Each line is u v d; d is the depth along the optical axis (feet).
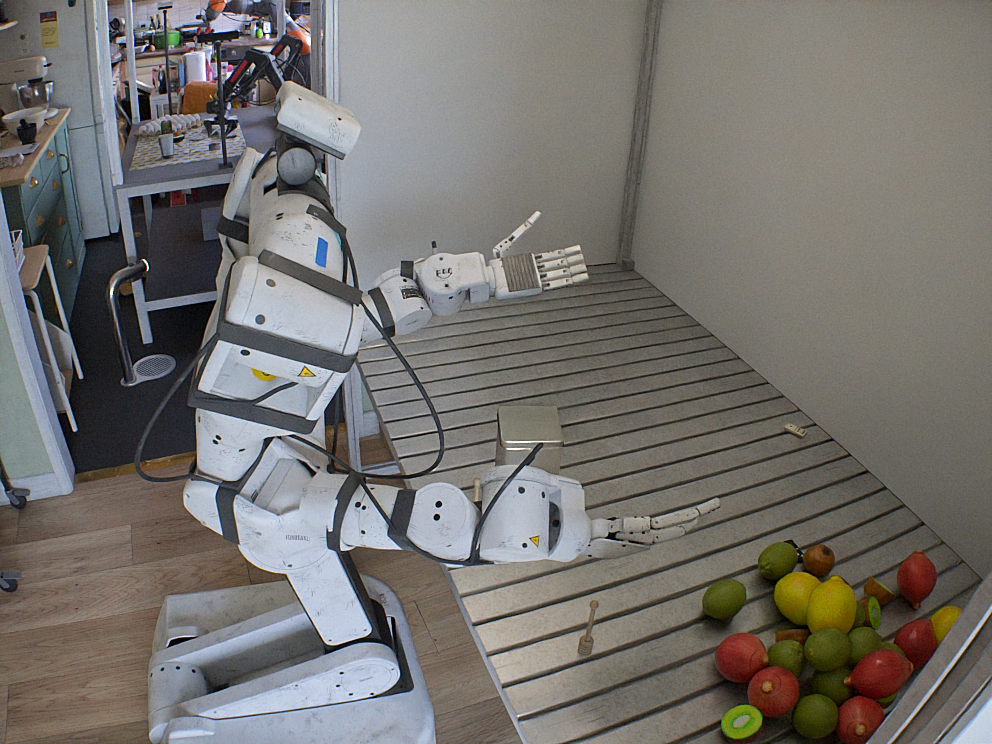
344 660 4.071
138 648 5.674
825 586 3.088
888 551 3.768
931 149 3.540
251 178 3.238
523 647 3.191
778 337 5.107
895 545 3.809
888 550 3.775
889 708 2.854
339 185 5.482
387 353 5.314
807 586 3.258
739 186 5.233
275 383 2.449
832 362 4.618
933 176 3.569
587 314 6.025
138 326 10.490
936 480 3.859
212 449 2.574
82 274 11.995
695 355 5.557
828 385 4.683
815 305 4.694
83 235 13.112
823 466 4.436
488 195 6.121
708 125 5.435
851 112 4.053
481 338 5.581
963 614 0.819
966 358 3.561
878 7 3.624
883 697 2.671
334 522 2.686
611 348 5.569
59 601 5.949
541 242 6.561
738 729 2.708
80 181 12.555
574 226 6.603
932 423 3.855
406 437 4.509
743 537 3.867
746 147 5.070
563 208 6.462
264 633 4.425
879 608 3.308
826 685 2.842
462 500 2.617
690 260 5.994
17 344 6.189
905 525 3.956
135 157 9.740
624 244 6.795
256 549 2.802
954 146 3.382
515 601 3.427
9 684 5.051
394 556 6.992
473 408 4.790
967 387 3.576
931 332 3.783
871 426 4.345
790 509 4.075
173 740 3.799
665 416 4.834
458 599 3.480
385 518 2.602
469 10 5.217
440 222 6.085
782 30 4.439
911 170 3.713
